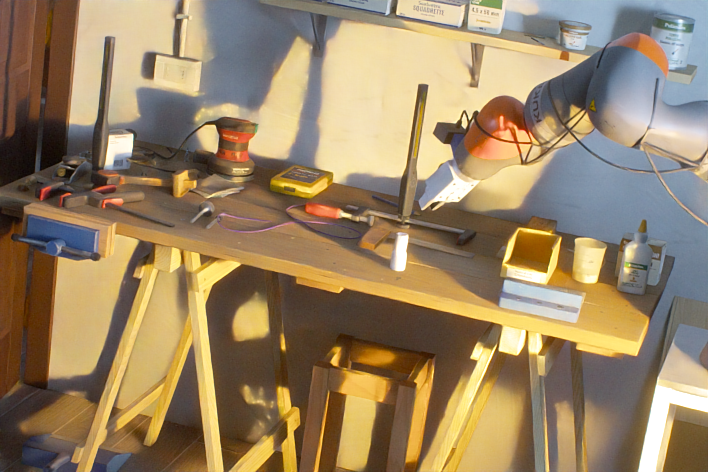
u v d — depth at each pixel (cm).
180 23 414.2
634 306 343.9
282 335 410.5
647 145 296.3
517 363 408.7
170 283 434.1
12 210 361.7
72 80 427.0
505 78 391.6
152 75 420.2
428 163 402.9
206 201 363.3
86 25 422.5
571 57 368.5
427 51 396.0
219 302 430.8
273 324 406.9
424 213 392.0
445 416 418.7
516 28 387.7
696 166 299.5
